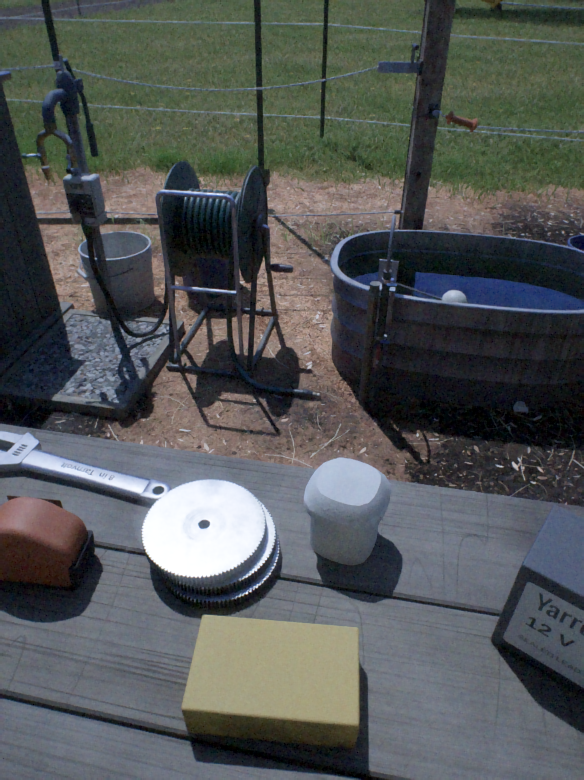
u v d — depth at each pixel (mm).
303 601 444
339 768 353
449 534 497
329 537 458
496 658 408
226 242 1955
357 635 385
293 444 1842
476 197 3788
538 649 390
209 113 5508
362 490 442
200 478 549
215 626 389
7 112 2002
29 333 2290
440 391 1999
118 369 2104
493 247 2248
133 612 435
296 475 553
